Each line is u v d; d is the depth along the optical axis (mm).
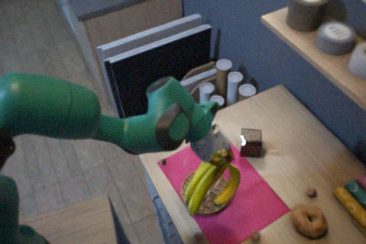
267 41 1581
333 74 996
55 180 2356
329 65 1021
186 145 1379
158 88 801
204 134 874
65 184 2332
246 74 1886
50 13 3691
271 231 1138
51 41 3371
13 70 3122
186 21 1944
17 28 3544
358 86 961
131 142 831
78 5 2088
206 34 1922
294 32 1131
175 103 810
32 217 1176
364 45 980
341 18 1140
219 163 1007
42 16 3663
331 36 1031
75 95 616
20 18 3660
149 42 1929
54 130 604
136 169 2380
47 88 583
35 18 3645
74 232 1134
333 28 1055
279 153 1332
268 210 1185
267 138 1380
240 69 1927
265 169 1289
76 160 2453
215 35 2049
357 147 1308
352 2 1077
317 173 1267
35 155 2500
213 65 2123
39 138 2599
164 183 1274
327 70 1008
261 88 1796
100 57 1888
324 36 1033
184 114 807
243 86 1689
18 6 3816
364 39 1089
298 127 1407
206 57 2065
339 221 1147
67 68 3099
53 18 3627
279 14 1200
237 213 1184
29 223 1163
